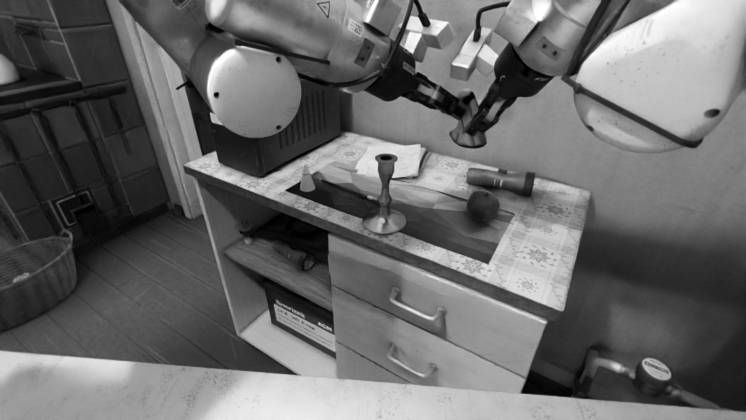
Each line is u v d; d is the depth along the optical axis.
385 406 0.425
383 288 0.738
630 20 0.265
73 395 0.434
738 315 0.835
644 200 0.834
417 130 1.067
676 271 0.864
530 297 0.574
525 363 0.625
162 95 1.747
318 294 0.983
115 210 1.902
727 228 0.774
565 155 0.881
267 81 0.389
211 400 0.430
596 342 1.061
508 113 0.909
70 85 1.591
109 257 1.806
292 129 0.945
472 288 0.621
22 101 1.479
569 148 0.870
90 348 1.366
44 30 1.578
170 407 0.423
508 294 0.587
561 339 1.121
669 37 0.234
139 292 1.608
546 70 0.435
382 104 1.091
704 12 0.219
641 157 0.800
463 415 0.417
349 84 0.447
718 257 0.806
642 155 0.797
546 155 0.905
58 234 1.688
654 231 0.851
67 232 1.571
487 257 0.653
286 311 1.249
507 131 0.930
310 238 1.192
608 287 0.969
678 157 0.765
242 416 0.415
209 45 0.418
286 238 1.191
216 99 0.374
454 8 0.869
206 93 0.382
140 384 0.446
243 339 1.405
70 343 1.384
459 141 0.663
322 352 1.249
